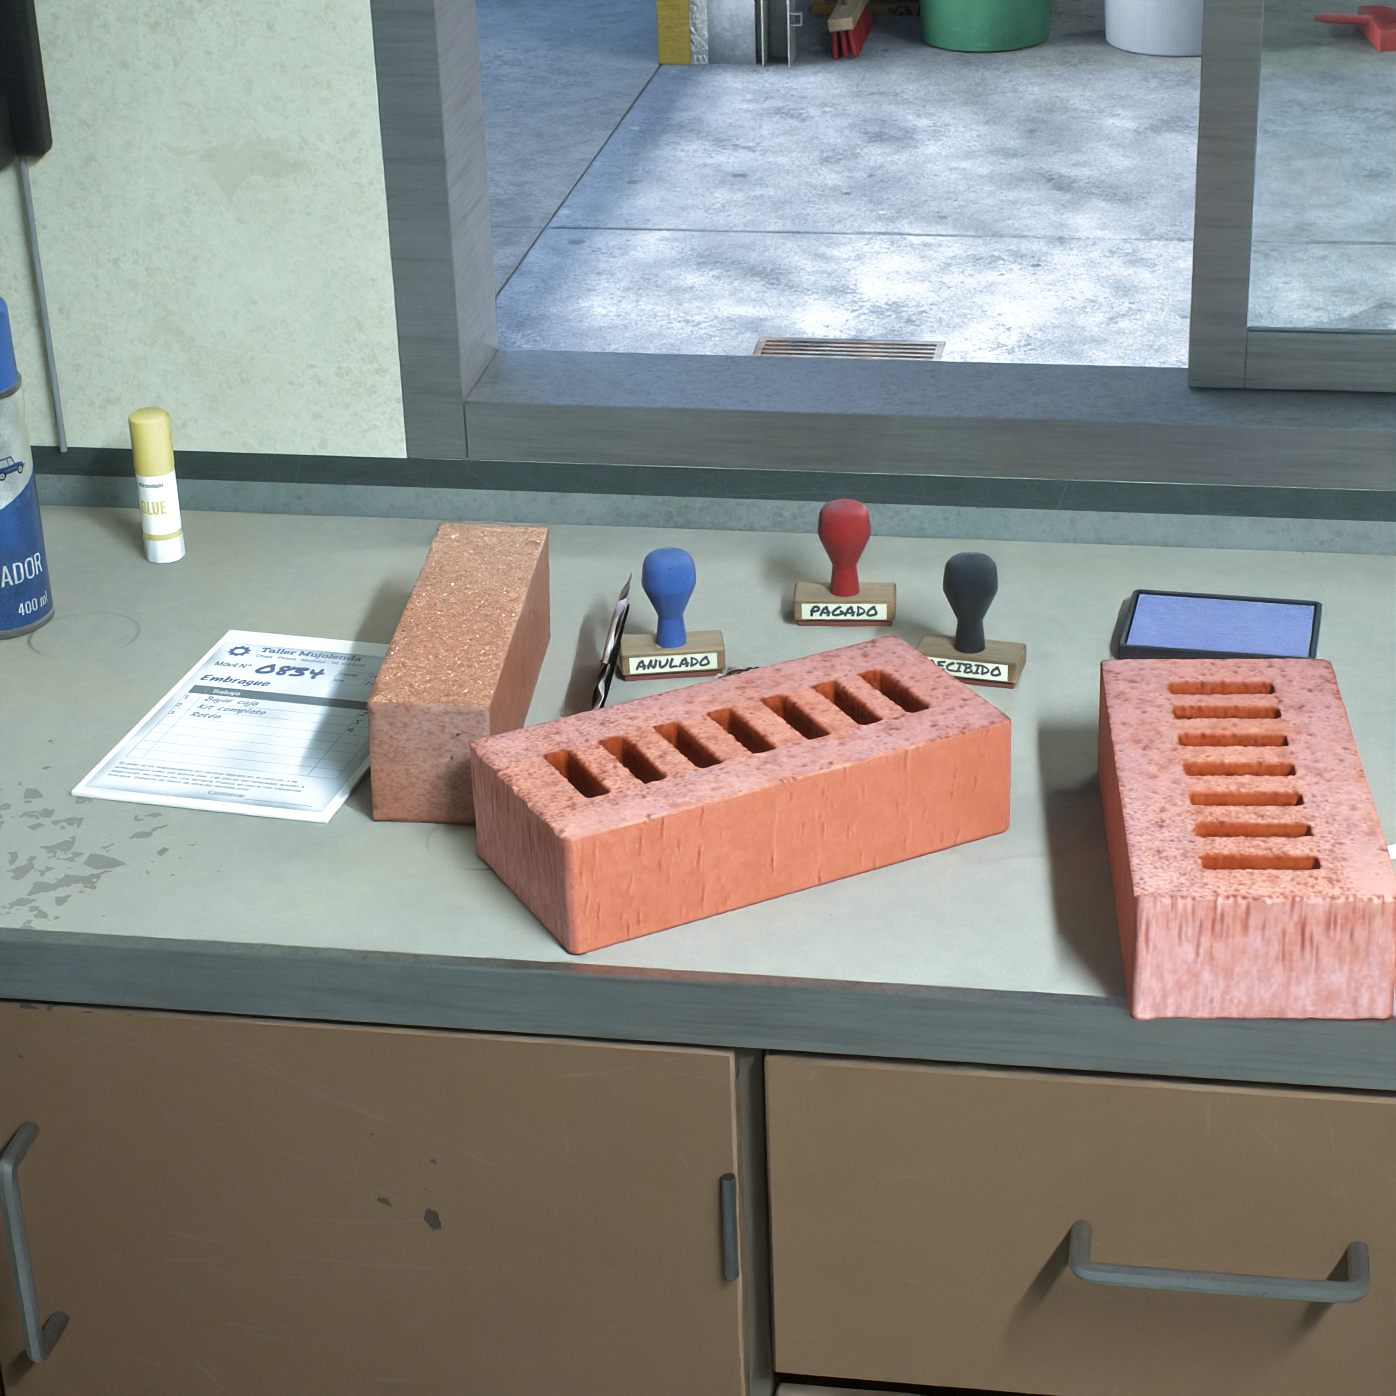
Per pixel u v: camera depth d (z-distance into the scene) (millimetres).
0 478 1726
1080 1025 1369
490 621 1599
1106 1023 1366
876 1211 1439
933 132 6199
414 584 1821
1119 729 1473
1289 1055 1357
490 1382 1528
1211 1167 1395
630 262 5477
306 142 1819
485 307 1924
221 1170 1497
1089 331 5053
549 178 5987
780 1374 1550
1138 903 1326
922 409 1838
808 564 1828
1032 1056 1381
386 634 1756
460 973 1415
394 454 1903
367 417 1895
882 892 1464
